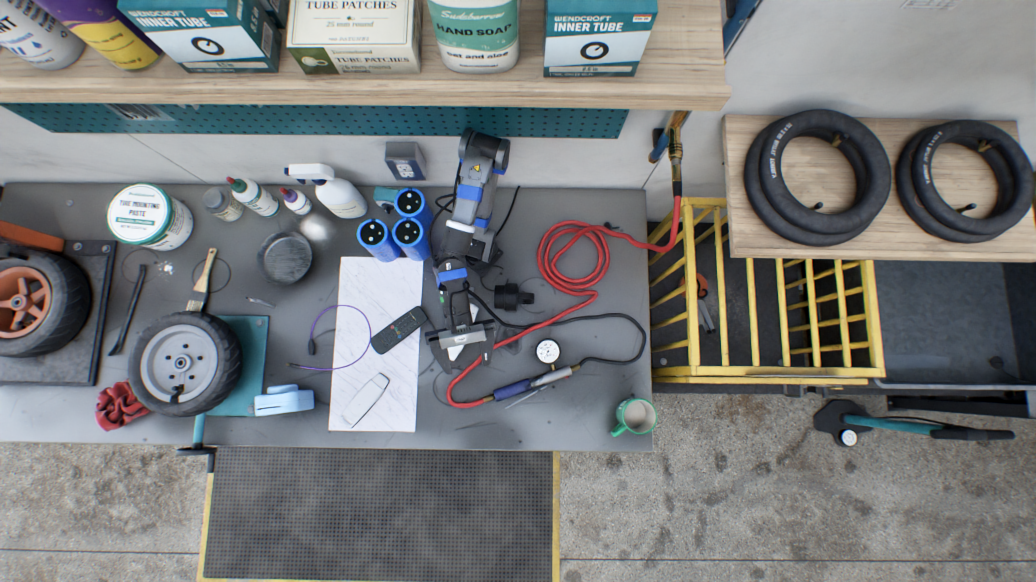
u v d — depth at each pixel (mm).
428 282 1332
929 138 920
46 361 1278
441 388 1286
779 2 691
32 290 1309
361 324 1311
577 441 1265
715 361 1573
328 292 1326
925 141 921
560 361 1299
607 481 2107
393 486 2088
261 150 1176
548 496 2085
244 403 1269
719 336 1586
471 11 422
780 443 2137
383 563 2037
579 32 447
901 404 2109
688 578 2044
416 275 1334
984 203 958
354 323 1312
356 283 1330
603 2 424
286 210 1364
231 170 1293
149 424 1266
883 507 2094
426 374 1292
